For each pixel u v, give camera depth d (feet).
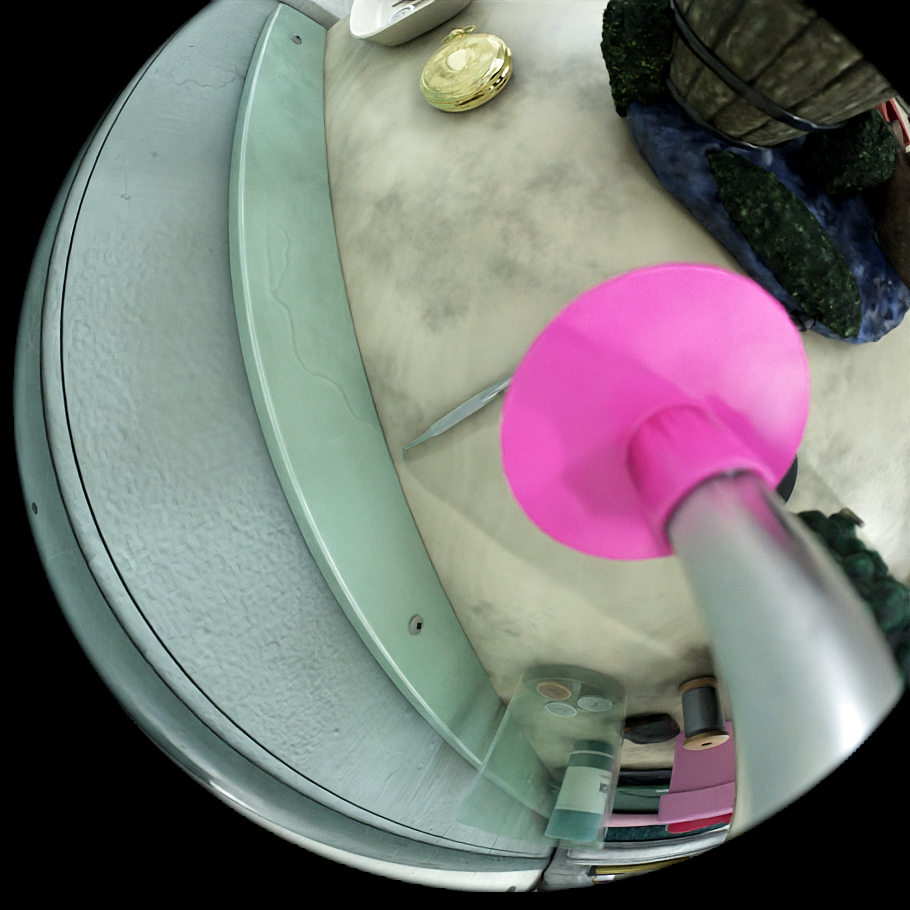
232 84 0.242
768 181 0.196
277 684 0.236
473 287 0.400
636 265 0.324
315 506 0.351
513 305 0.386
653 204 0.299
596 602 0.436
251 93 0.255
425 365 0.452
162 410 0.221
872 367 0.229
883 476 0.235
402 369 0.469
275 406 0.328
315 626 0.331
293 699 0.243
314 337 0.402
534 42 0.280
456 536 0.505
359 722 0.308
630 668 0.444
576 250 0.344
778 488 0.293
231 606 0.236
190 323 0.263
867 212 0.166
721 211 0.246
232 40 0.180
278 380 0.337
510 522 0.458
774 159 0.202
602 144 0.300
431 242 0.407
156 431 0.211
